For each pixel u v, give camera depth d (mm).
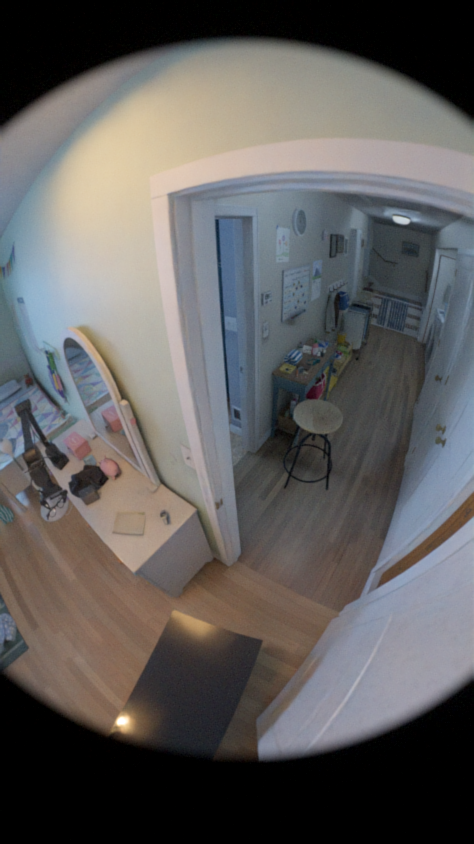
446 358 1807
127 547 1011
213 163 319
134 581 1491
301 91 183
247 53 153
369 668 413
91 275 742
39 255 973
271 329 2010
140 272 593
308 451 2520
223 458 950
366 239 4118
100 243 625
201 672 733
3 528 1627
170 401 827
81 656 925
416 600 482
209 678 708
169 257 494
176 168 356
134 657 1011
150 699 578
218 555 1624
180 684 669
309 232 2011
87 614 1207
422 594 474
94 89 238
